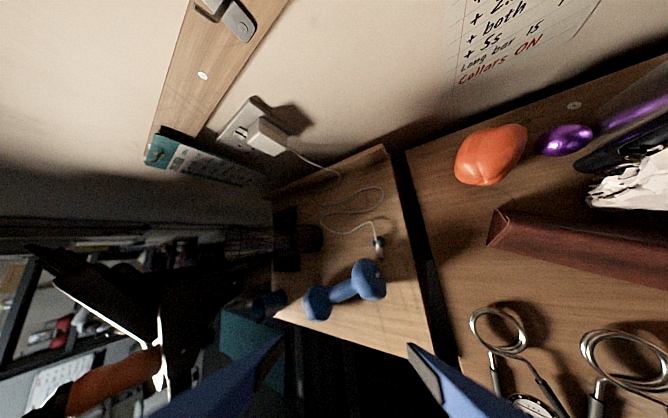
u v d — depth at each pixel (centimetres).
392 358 95.2
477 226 23.3
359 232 32.5
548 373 17.5
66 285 26.3
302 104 23.1
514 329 19.6
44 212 53.7
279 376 148.4
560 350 17.3
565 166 19.3
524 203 20.9
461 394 5.1
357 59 18.0
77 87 17.2
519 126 17.6
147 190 45.8
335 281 33.9
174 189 47.2
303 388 115.2
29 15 11.7
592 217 17.6
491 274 21.6
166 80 16.4
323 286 33.1
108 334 53.2
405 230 27.3
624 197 13.4
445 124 31.0
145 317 32.8
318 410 105.8
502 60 19.5
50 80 16.2
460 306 22.9
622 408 14.6
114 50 14.6
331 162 41.4
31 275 159.1
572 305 17.4
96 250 143.2
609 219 16.9
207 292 38.8
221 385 5.1
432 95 23.9
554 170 19.8
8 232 86.4
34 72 15.3
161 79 17.6
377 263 29.2
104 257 214.6
